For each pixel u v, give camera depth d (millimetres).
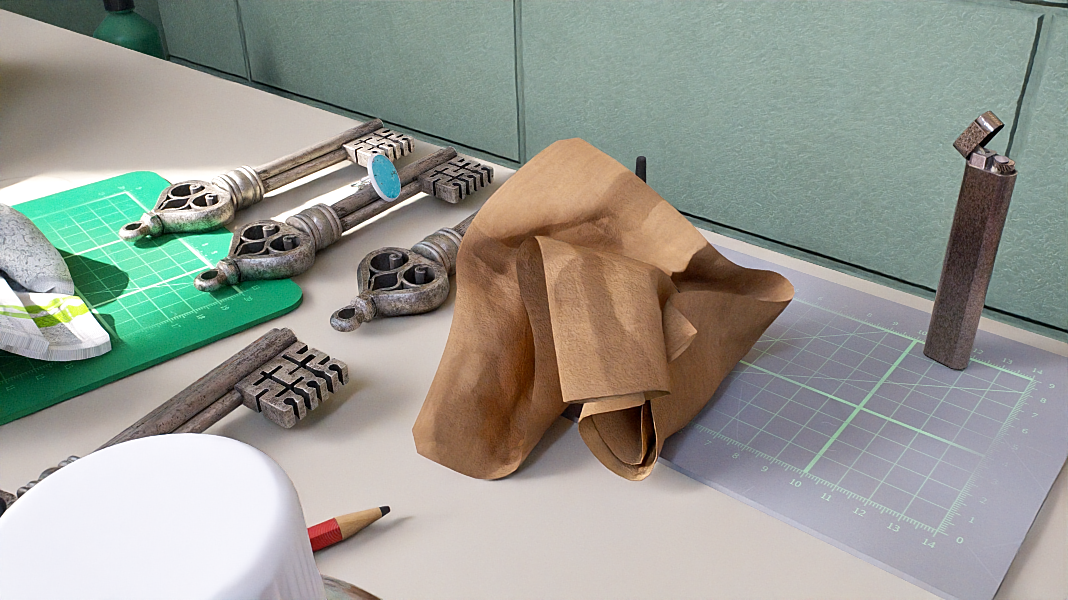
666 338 284
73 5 1337
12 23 762
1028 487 285
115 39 1138
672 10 883
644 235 316
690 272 320
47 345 325
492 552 272
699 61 888
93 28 1369
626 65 942
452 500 290
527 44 1010
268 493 92
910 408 318
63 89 622
